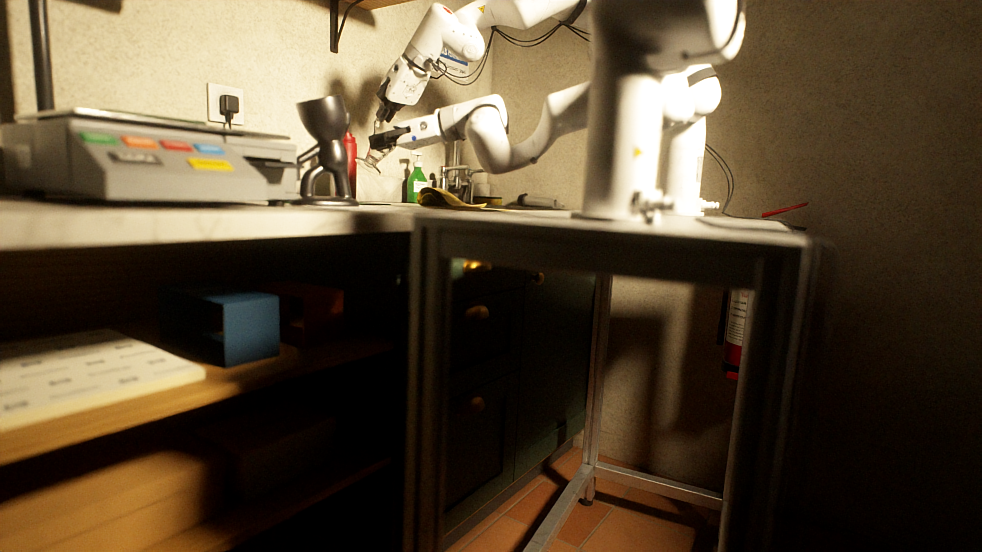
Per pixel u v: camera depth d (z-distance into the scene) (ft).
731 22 2.184
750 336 1.734
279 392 4.409
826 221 5.001
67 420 2.196
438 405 2.403
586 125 3.501
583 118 3.442
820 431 5.205
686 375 5.883
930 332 4.651
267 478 3.175
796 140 5.071
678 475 6.048
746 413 1.767
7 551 2.189
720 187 5.491
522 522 5.130
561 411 5.820
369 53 5.228
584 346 6.112
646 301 6.053
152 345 3.227
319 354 3.212
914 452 4.801
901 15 4.546
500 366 4.600
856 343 4.965
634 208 2.273
